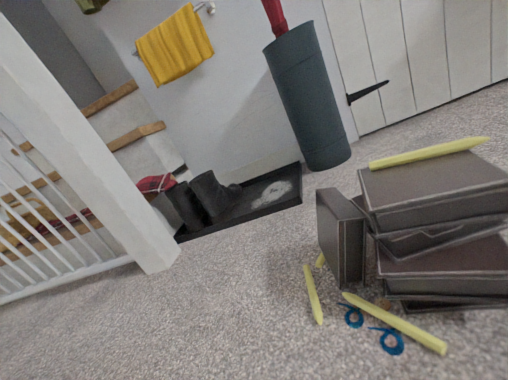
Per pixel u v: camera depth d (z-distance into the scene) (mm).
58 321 714
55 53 1745
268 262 513
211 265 604
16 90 513
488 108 695
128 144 916
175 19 786
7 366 628
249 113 953
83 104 1790
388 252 298
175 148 1063
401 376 257
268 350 341
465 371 243
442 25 761
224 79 912
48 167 1351
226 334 397
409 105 863
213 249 674
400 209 259
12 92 516
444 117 769
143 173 985
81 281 917
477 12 742
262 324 382
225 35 849
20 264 954
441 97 840
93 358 500
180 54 824
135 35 894
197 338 418
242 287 480
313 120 745
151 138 937
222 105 955
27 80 520
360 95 868
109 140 1220
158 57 836
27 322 806
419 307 304
